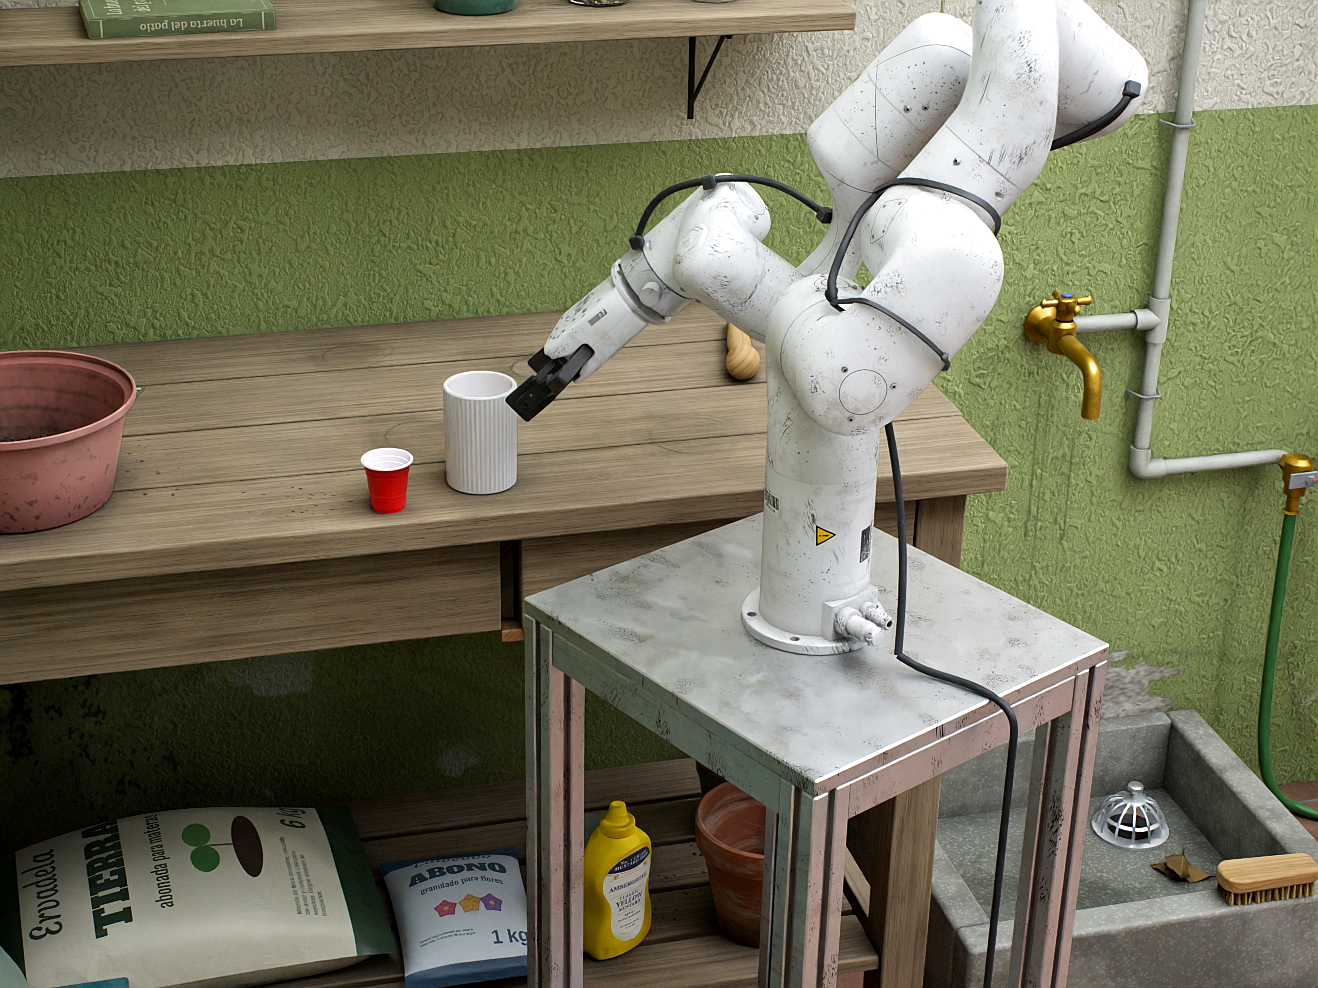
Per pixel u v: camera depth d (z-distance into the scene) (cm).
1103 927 265.0
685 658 182.5
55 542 202.3
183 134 241.3
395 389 237.4
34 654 207.0
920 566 198.7
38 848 253.4
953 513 226.7
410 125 247.6
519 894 253.6
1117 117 175.0
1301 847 281.2
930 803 242.5
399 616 215.5
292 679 274.4
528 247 257.7
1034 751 191.3
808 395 167.7
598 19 230.0
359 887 253.7
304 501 211.3
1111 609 303.2
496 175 252.8
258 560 205.2
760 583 187.2
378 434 226.3
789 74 256.8
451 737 284.2
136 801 276.1
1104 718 311.2
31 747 268.9
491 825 273.6
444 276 256.5
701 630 186.9
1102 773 310.1
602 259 260.8
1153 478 292.0
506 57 247.1
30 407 217.2
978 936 262.8
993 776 305.2
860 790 170.2
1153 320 280.7
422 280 256.0
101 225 243.3
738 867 243.9
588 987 244.8
